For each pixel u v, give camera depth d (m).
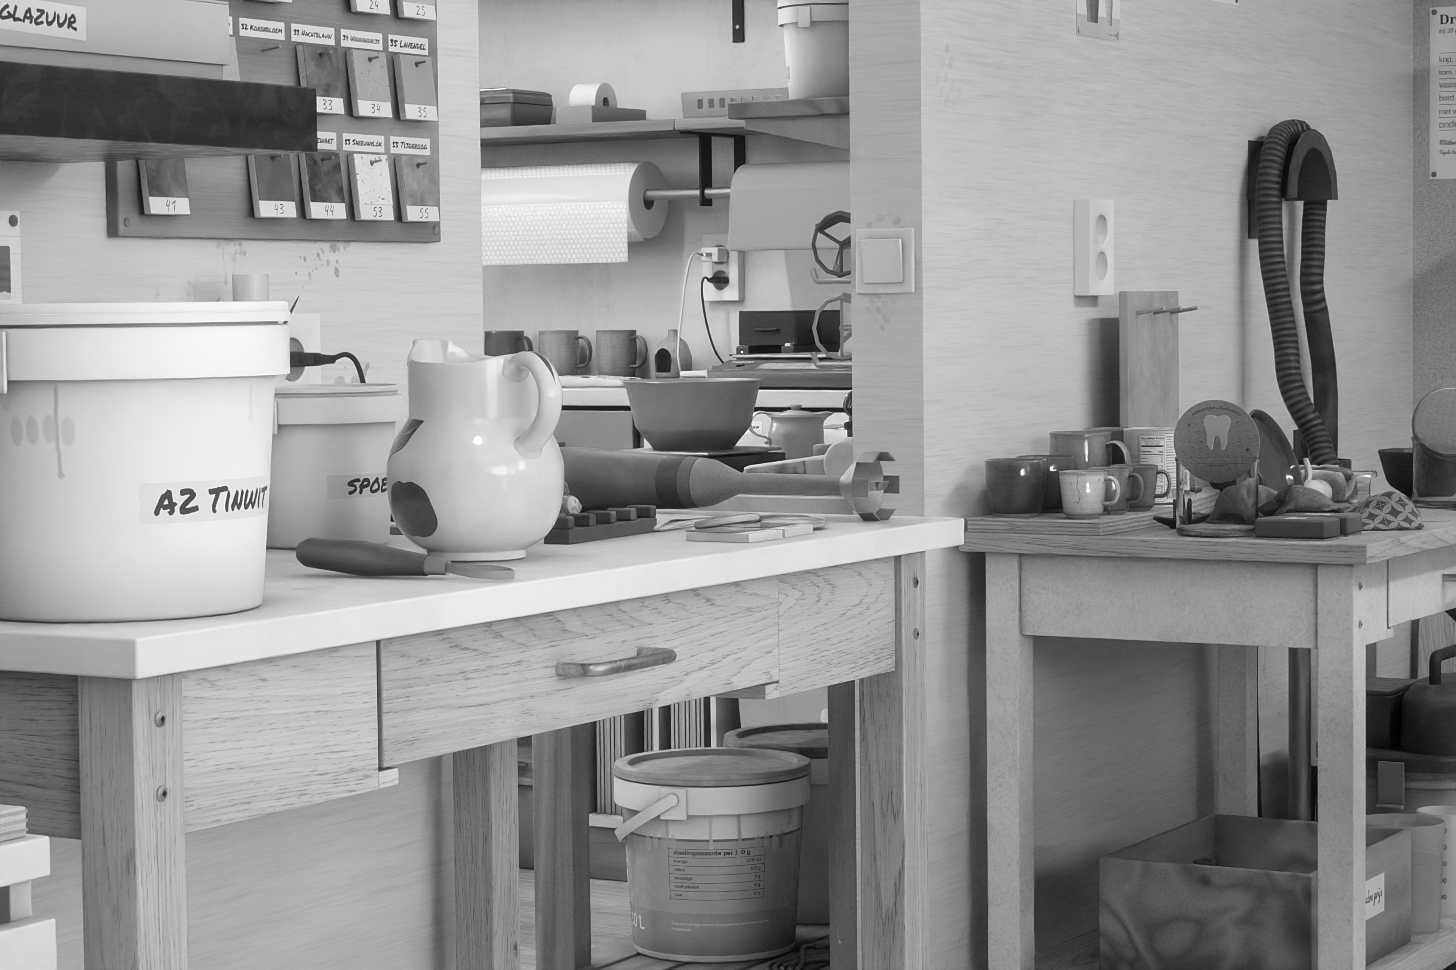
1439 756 4.675
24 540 1.927
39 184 2.544
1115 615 3.891
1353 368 5.277
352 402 2.475
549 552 2.435
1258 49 4.871
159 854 1.892
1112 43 4.389
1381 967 4.001
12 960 1.811
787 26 4.086
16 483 1.923
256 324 1.968
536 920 4.352
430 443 2.327
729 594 2.482
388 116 2.898
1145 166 4.498
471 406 2.329
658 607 2.391
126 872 1.880
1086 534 3.874
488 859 2.965
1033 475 3.937
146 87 2.262
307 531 2.486
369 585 2.165
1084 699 4.350
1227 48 4.760
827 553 2.555
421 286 2.996
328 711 2.045
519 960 3.005
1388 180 5.413
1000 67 4.080
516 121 6.241
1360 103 5.281
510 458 2.323
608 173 6.141
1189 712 4.681
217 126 2.331
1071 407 4.293
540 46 6.432
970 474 4.028
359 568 2.221
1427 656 5.529
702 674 2.449
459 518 2.320
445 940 3.051
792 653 2.576
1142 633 3.874
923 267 3.902
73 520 1.917
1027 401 4.171
